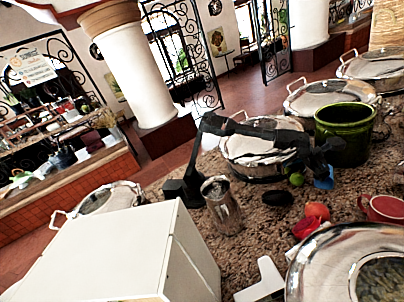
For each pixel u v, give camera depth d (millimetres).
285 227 673
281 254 607
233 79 5934
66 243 439
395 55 1047
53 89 4817
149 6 5060
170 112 3356
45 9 2197
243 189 884
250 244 666
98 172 2951
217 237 730
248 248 657
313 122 997
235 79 5859
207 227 782
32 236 2733
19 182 2667
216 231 753
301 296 382
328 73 3912
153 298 297
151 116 3226
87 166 2830
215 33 6020
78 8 2291
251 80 5246
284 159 763
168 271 312
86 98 5180
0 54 4248
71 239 445
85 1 2317
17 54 2547
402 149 777
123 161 3059
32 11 2324
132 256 350
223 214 655
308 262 420
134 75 2874
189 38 5779
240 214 698
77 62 4845
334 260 394
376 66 1060
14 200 2591
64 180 2731
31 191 2636
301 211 701
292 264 447
